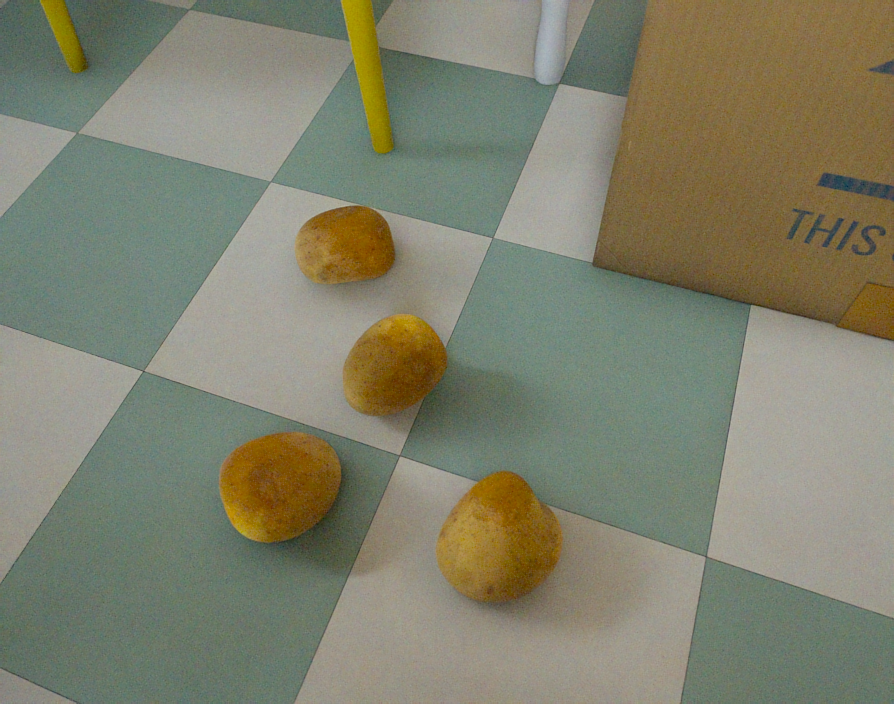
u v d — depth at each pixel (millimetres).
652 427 572
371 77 679
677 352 608
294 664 488
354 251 611
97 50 861
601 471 553
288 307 648
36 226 712
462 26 860
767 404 579
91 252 691
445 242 682
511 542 469
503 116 773
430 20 869
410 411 587
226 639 498
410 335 540
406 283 657
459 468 559
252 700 477
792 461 552
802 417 571
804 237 552
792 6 422
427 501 546
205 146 765
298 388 603
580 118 767
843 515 528
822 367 595
